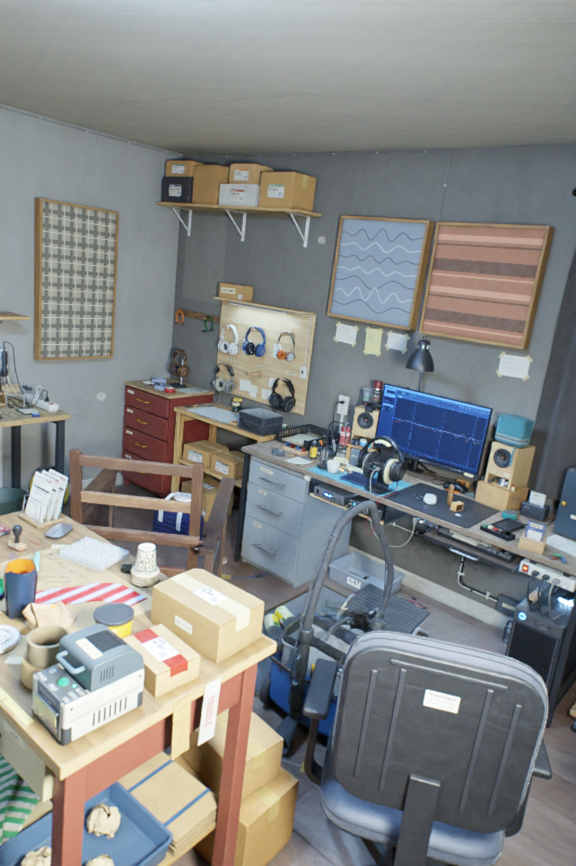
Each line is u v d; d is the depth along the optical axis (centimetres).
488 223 324.1
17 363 404.8
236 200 402.6
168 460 453.5
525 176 309.9
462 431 319.1
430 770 144.5
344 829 163.1
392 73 221.2
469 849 157.5
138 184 438.1
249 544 380.8
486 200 323.3
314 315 398.4
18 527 191.8
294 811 203.8
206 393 463.4
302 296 406.6
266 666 292.0
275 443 381.9
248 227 428.6
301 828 211.7
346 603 333.1
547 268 308.6
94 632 131.8
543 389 313.3
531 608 271.0
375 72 222.1
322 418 408.9
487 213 323.8
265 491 366.4
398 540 383.5
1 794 167.0
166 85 272.8
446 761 142.6
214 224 448.8
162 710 134.1
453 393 348.1
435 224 342.4
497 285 318.6
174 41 214.9
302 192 379.3
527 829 222.5
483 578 351.1
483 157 321.7
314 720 176.8
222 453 433.4
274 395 418.0
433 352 352.6
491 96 235.5
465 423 317.7
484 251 321.0
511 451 305.1
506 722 135.6
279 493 359.5
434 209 341.7
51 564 187.1
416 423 335.1
